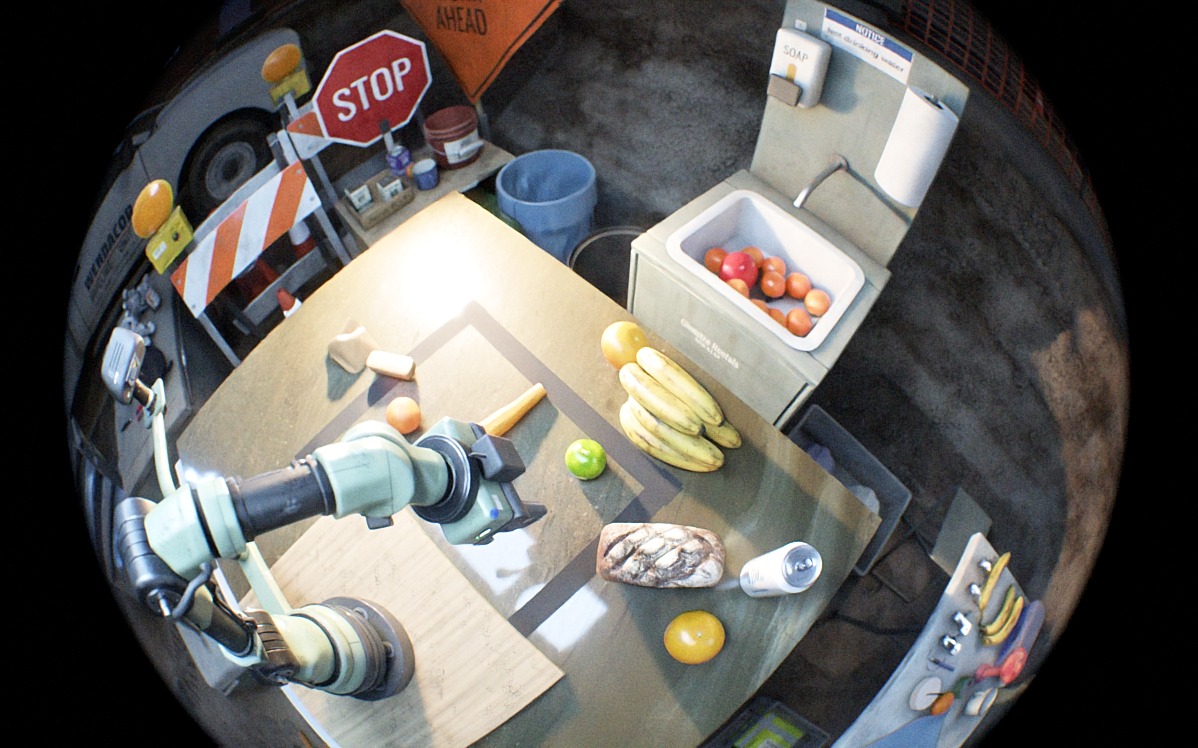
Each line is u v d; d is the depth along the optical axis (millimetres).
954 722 484
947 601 692
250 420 749
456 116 1452
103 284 1402
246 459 708
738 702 532
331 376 797
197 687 916
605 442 740
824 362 799
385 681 490
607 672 567
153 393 388
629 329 761
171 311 1197
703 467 693
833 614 1336
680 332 1022
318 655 366
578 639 593
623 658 578
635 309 1103
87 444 805
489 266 914
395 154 1422
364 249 1531
